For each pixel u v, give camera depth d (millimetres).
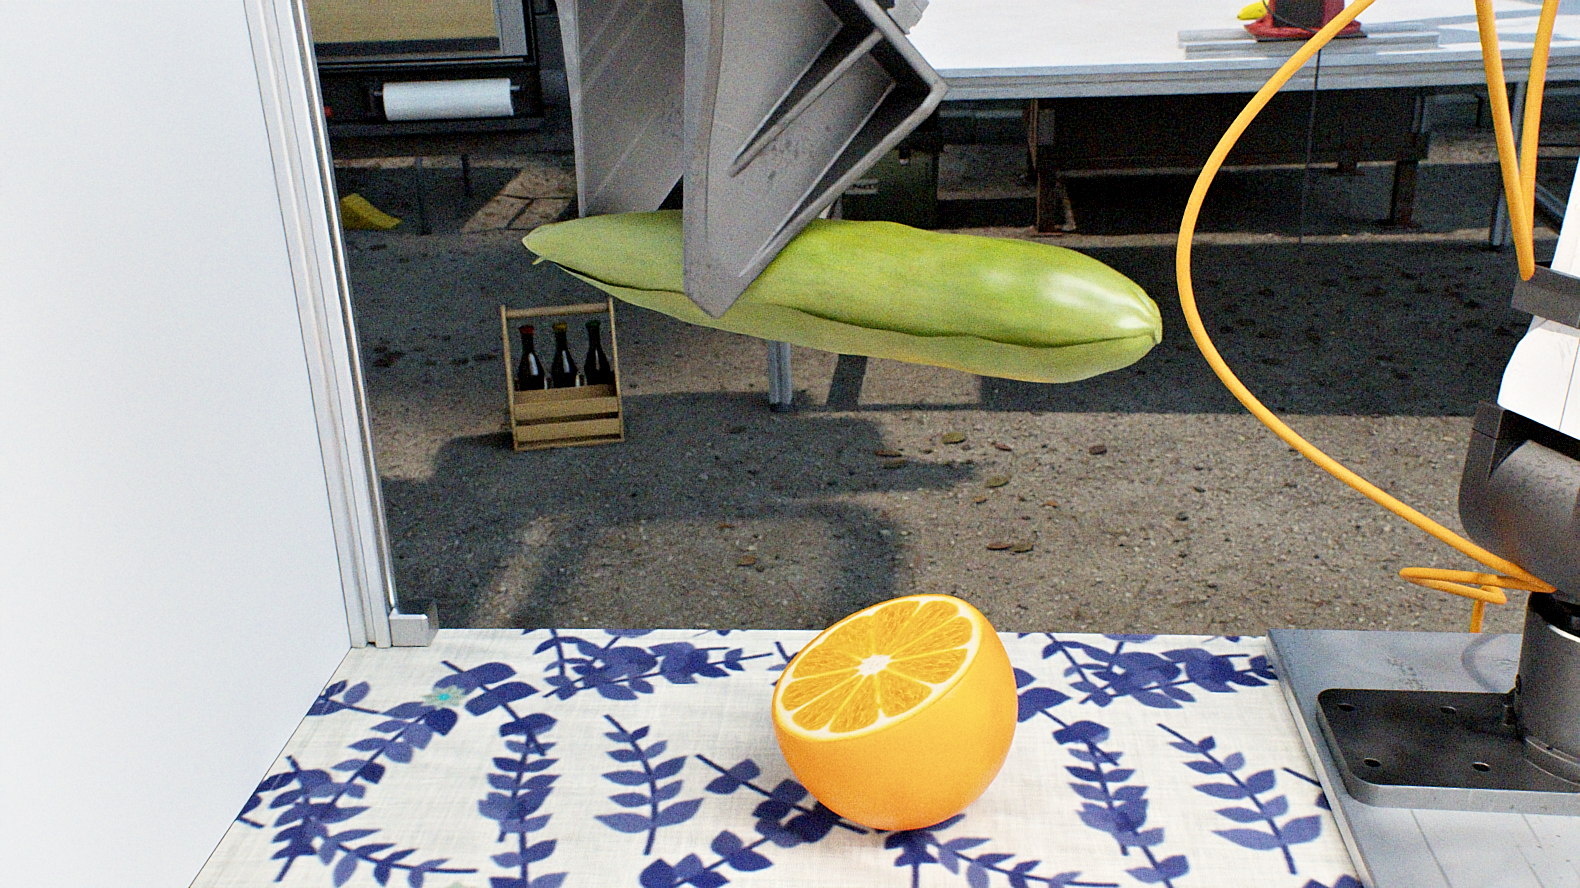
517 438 3394
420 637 798
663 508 3109
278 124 704
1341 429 3344
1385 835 618
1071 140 4695
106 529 571
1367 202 5000
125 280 584
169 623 616
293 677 732
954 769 602
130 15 593
